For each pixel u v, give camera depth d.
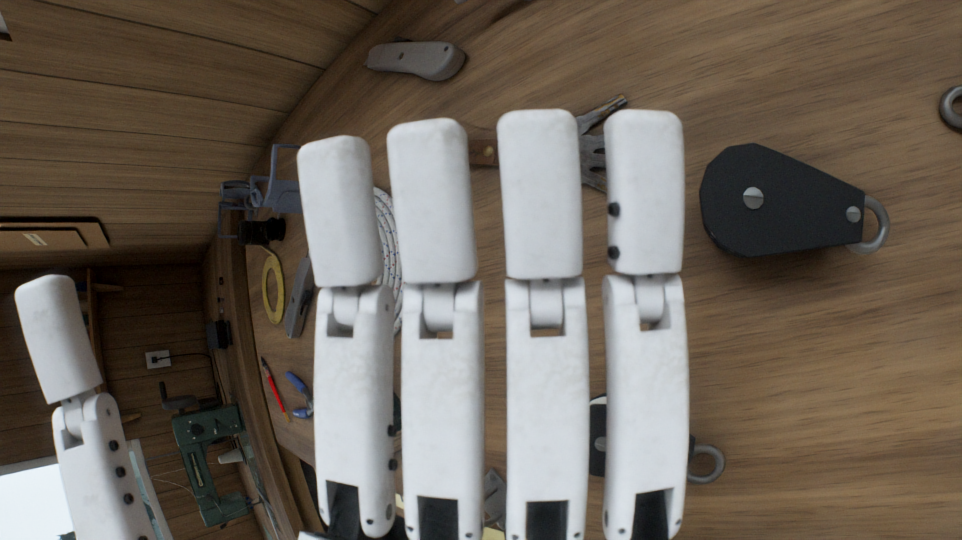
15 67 0.165
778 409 0.132
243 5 0.275
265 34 0.336
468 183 0.061
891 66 0.078
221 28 0.293
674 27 0.156
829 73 0.102
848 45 0.091
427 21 0.291
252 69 0.392
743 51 0.132
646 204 0.052
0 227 0.383
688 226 0.168
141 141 0.426
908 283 0.085
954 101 0.060
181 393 1.163
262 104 0.484
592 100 0.198
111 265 0.983
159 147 0.470
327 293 0.069
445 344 0.061
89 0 0.162
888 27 0.074
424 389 0.059
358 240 0.062
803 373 0.124
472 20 0.255
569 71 0.206
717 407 0.157
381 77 0.338
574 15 0.197
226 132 0.521
